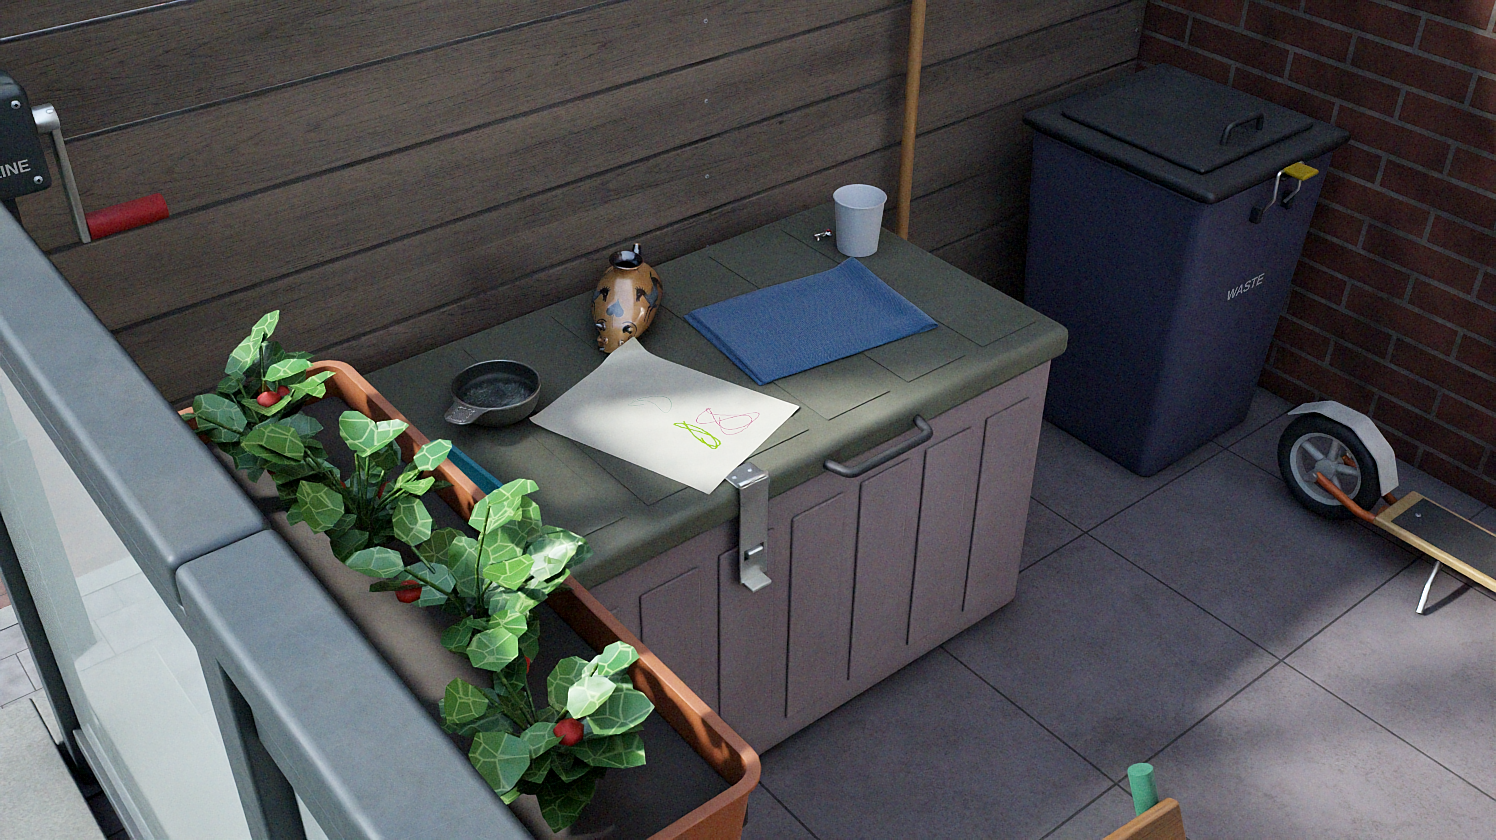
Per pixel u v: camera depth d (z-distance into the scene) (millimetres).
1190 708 2212
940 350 2023
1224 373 2657
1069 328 2669
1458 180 2444
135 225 1410
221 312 1861
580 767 827
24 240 1103
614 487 1769
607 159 2144
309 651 748
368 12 1799
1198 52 2757
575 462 1810
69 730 2002
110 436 899
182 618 928
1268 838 2014
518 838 653
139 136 1690
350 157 1875
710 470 1794
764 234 2298
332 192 1882
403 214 1965
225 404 1123
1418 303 2584
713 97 2218
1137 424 2629
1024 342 2044
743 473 1789
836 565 1992
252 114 1765
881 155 2521
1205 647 2319
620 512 1728
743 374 1973
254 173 1802
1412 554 2508
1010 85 2656
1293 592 2427
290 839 926
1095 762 2124
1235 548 2518
